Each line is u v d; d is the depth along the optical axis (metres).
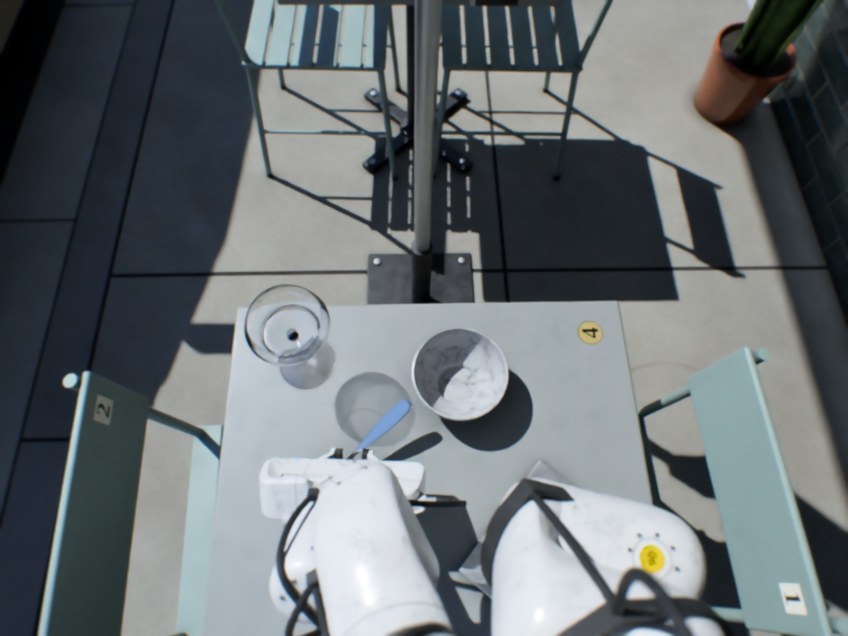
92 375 0.741
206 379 1.577
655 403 1.027
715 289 1.738
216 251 1.737
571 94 1.555
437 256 1.744
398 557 0.404
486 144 1.934
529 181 1.877
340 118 1.960
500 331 0.859
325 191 1.837
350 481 0.483
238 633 0.689
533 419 0.807
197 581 0.966
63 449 1.487
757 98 1.852
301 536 0.530
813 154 1.831
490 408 0.745
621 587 0.294
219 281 1.698
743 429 0.781
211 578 0.712
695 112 2.023
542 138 1.951
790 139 1.942
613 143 1.953
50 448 1.487
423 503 0.574
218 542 0.729
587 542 0.439
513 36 1.508
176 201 1.805
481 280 1.725
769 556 0.730
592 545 0.438
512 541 0.415
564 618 0.340
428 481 0.768
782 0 1.591
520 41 1.501
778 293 1.740
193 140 1.904
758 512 0.751
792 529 0.692
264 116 1.954
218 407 1.546
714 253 1.790
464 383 0.821
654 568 0.433
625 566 0.434
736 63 1.803
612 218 1.830
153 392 1.557
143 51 2.061
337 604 0.393
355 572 0.398
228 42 2.090
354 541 0.413
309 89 2.008
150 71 2.022
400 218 1.805
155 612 1.343
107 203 1.795
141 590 1.361
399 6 2.193
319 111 1.969
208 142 1.902
